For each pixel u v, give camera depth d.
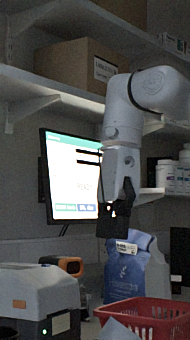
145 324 1.115
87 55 1.559
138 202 2.064
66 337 1.117
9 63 1.614
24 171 1.675
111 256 1.698
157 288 1.592
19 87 1.415
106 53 1.656
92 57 1.582
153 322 1.105
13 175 1.632
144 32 1.836
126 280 1.616
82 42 1.570
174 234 2.178
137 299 1.378
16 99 1.564
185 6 2.685
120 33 1.791
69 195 1.580
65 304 1.120
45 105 1.521
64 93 1.462
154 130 2.035
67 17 1.640
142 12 1.833
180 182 2.094
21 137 1.668
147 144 2.350
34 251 1.627
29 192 1.691
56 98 1.493
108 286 1.692
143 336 1.219
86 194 1.665
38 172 1.724
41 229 1.735
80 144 1.677
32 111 1.547
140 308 1.376
